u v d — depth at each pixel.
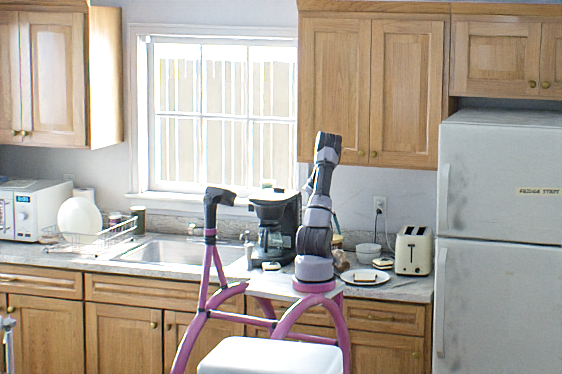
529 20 3.784
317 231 3.414
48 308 4.158
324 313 3.839
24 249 4.256
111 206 4.708
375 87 3.955
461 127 3.425
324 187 3.526
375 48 3.935
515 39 3.794
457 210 3.465
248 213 4.512
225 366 2.187
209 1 4.446
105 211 4.696
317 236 3.405
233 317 3.148
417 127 3.932
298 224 4.178
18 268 4.172
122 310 4.066
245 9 4.406
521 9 3.766
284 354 2.274
